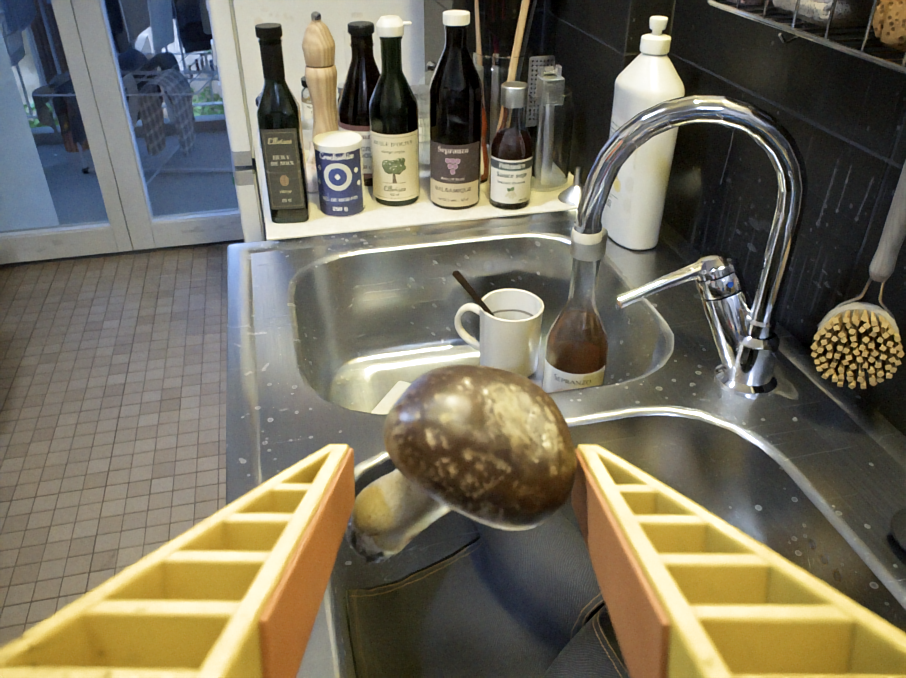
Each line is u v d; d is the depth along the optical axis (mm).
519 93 982
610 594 122
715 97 595
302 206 1017
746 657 91
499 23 1122
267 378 742
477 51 1138
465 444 136
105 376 2190
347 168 1008
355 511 170
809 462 639
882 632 86
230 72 1596
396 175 1046
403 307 1021
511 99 987
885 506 597
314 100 1153
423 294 1018
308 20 1575
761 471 665
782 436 667
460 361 1037
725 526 118
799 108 747
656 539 121
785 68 760
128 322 2432
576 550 621
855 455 646
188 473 1857
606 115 1037
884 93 642
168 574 108
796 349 774
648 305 854
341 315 996
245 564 107
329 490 138
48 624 89
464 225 1022
